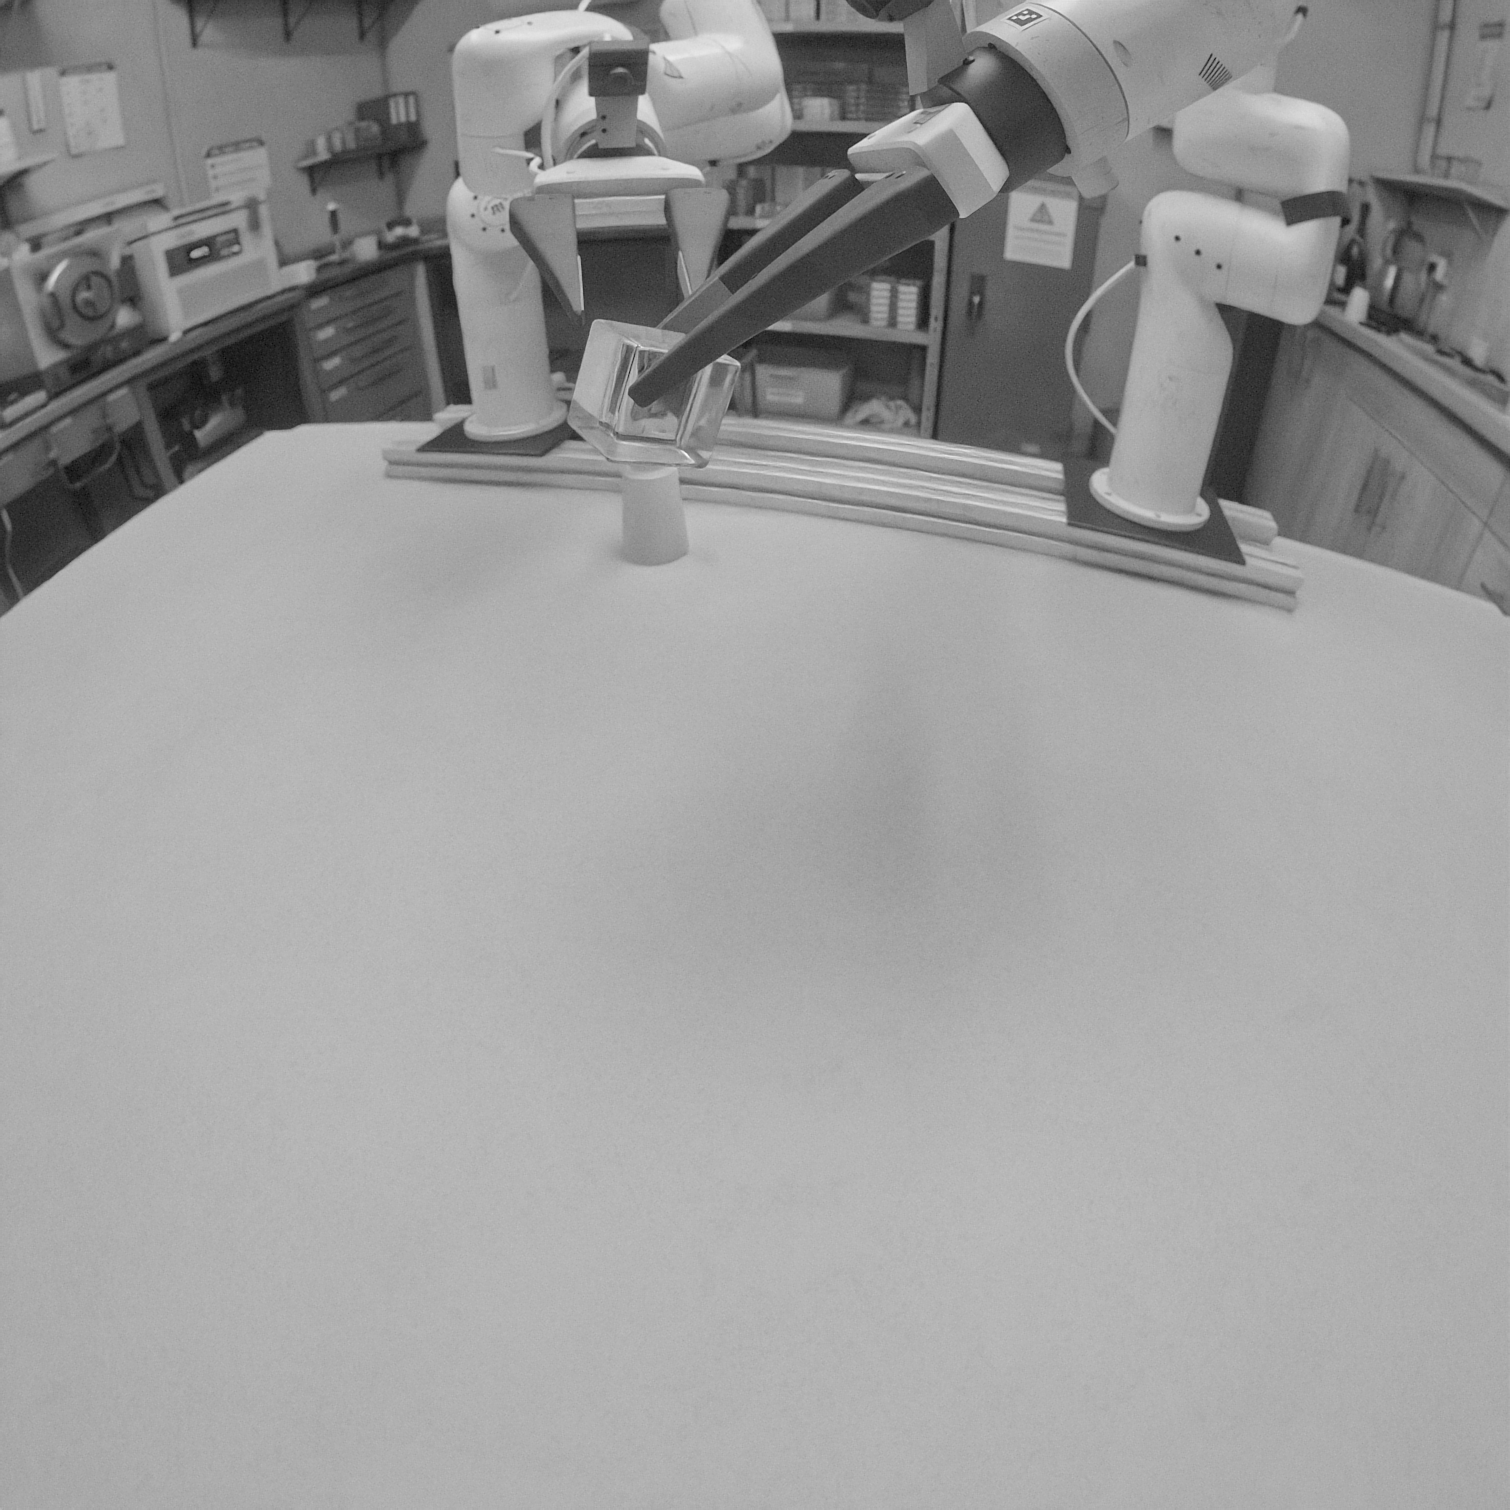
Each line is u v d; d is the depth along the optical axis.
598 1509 0.192
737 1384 0.235
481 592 0.660
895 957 0.392
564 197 0.378
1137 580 0.682
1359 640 0.622
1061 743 0.513
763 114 0.649
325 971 0.375
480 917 0.408
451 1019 0.360
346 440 1.005
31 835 0.430
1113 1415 0.213
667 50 0.483
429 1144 0.308
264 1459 0.183
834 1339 0.250
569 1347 0.244
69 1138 0.273
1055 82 0.212
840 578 0.670
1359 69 1.487
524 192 0.608
